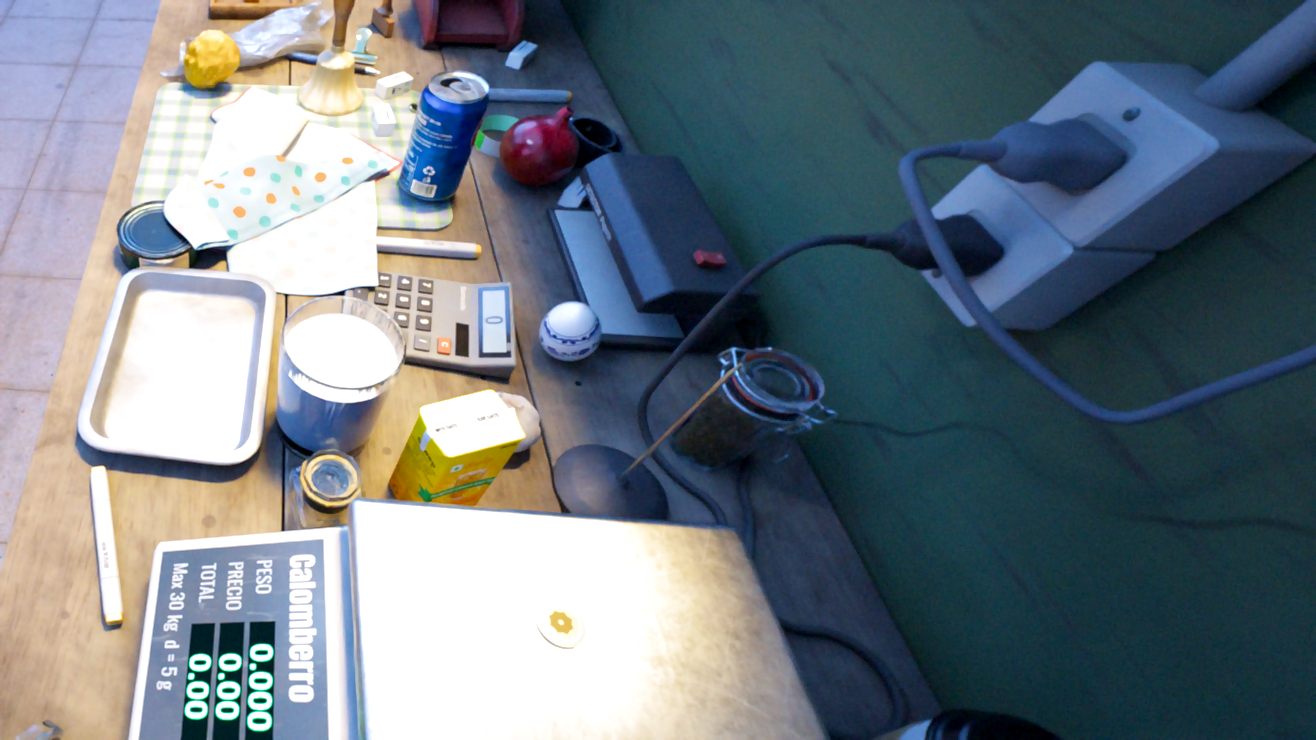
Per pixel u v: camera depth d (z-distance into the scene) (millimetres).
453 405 431
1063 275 343
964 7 429
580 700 311
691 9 703
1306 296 284
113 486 514
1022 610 377
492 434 417
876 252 478
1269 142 284
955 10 435
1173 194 302
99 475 506
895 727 401
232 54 810
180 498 507
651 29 773
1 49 2703
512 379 572
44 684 427
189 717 363
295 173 717
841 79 516
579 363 583
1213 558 306
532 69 889
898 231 378
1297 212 288
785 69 572
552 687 314
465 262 662
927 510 432
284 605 380
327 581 379
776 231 570
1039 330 378
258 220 676
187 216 649
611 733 302
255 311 622
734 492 505
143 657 396
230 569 407
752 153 604
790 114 563
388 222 694
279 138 726
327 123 808
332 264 658
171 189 734
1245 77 290
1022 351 318
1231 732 297
